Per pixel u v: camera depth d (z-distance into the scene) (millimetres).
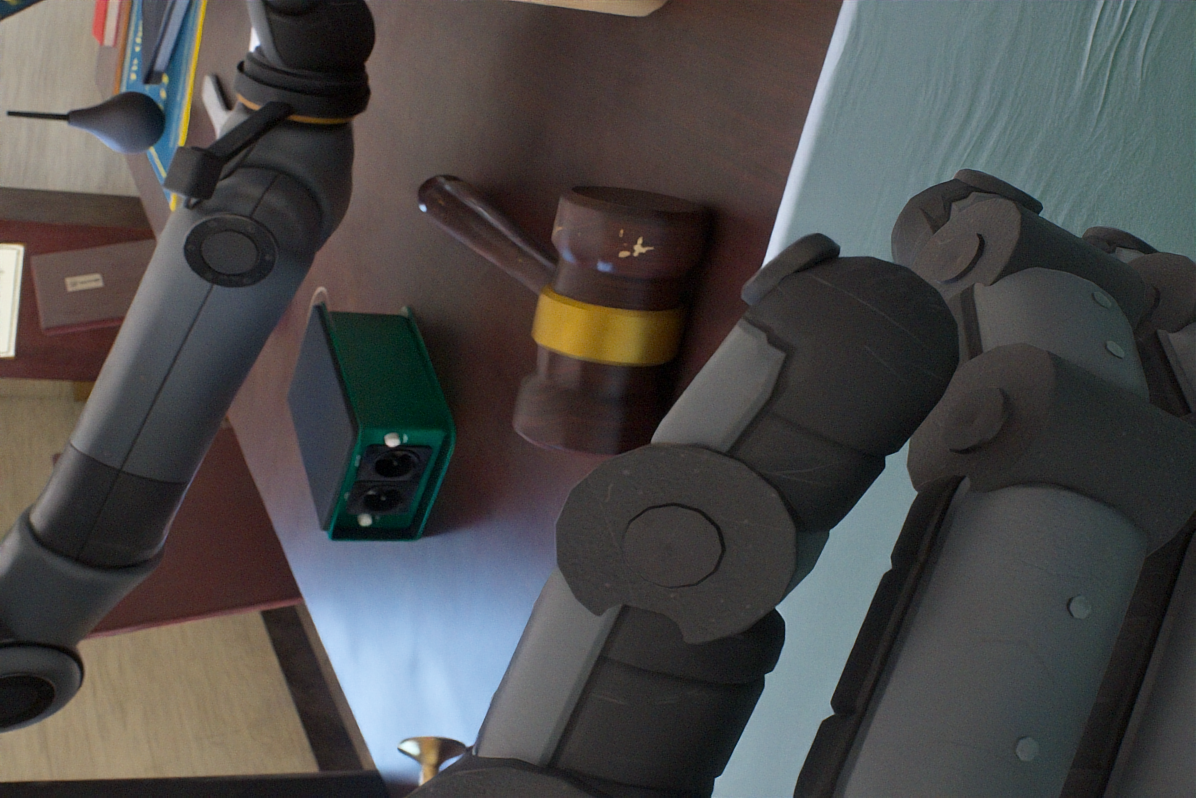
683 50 546
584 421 520
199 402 781
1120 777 126
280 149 768
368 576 873
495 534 690
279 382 1110
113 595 848
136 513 815
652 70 569
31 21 4912
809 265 122
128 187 5275
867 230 432
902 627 121
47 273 2397
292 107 756
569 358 519
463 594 725
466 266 747
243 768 3599
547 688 125
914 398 120
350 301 942
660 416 537
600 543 123
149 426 783
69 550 822
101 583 834
